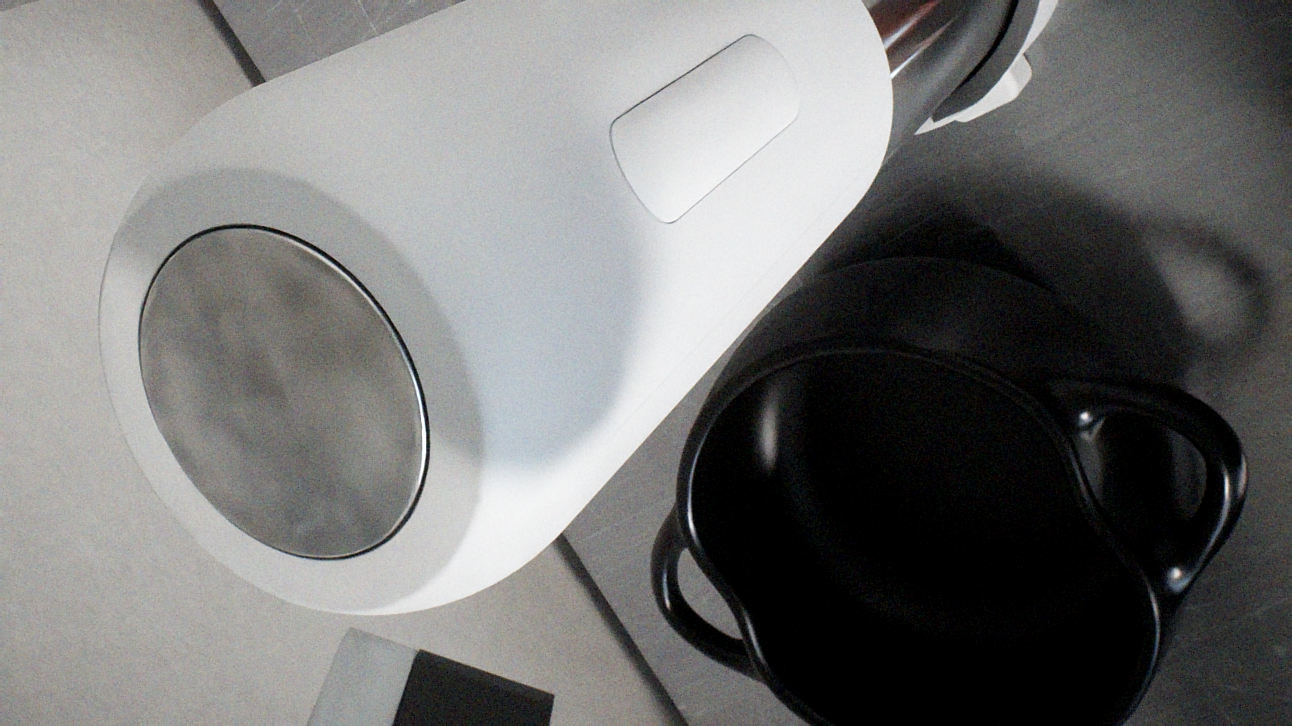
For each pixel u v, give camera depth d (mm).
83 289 400
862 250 362
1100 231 333
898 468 362
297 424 139
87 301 399
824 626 362
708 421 328
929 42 242
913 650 360
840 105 201
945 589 363
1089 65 326
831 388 366
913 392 356
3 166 403
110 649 350
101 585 358
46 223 403
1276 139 311
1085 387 291
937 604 364
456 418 131
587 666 451
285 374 138
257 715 367
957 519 358
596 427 139
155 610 364
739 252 168
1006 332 304
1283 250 315
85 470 371
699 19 184
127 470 379
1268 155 312
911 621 365
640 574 418
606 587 425
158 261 146
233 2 444
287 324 137
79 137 427
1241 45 310
